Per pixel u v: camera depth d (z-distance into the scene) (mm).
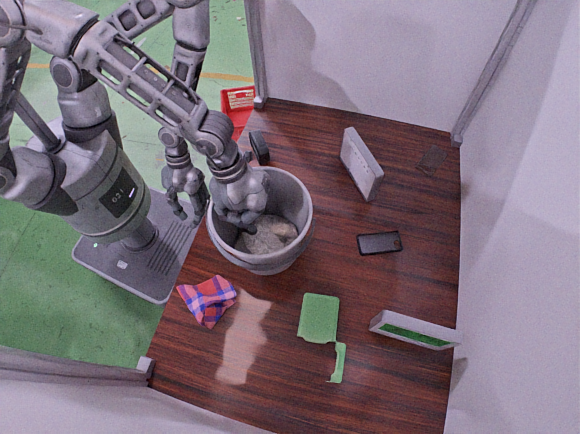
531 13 749
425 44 995
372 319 900
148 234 1497
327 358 885
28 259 1812
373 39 1040
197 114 600
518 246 678
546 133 637
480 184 973
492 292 748
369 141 1269
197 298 954
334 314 915
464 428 672
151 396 741
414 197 1135
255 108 1380
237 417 813
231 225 1019
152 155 2178
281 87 1345
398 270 1005
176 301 979
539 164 650
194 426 595
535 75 712
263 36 1148
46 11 431
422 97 1183
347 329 923
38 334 1581
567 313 462
